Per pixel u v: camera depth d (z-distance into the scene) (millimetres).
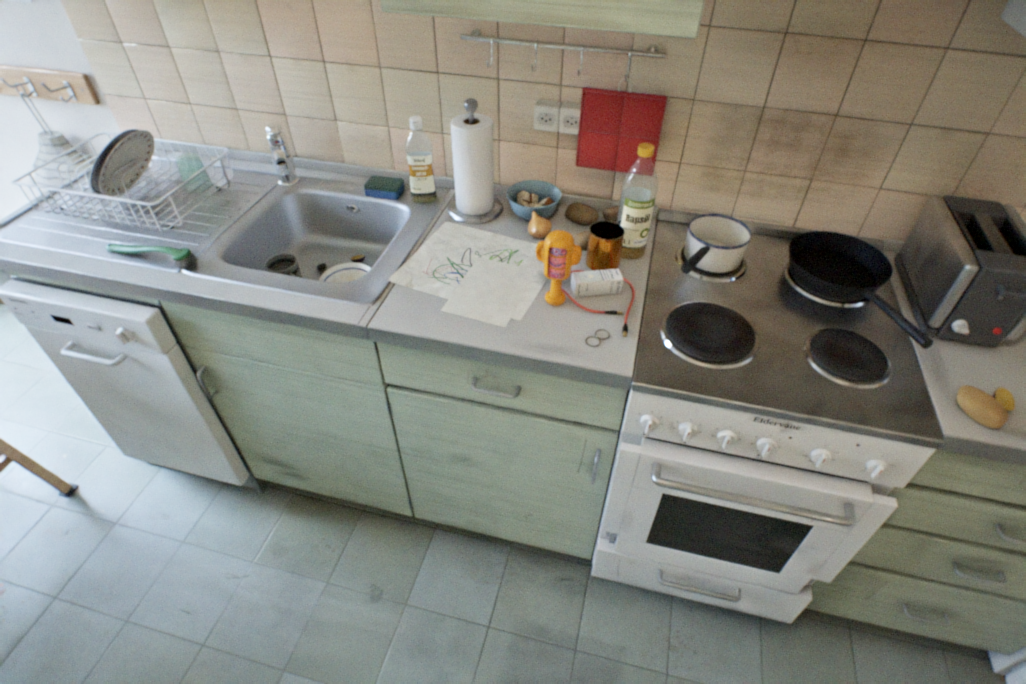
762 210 1438
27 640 1584
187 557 1767
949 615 1417
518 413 1309
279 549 1791
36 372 2314
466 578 1733
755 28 1179
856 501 1131
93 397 1661
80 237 1427
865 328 1212
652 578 1554
